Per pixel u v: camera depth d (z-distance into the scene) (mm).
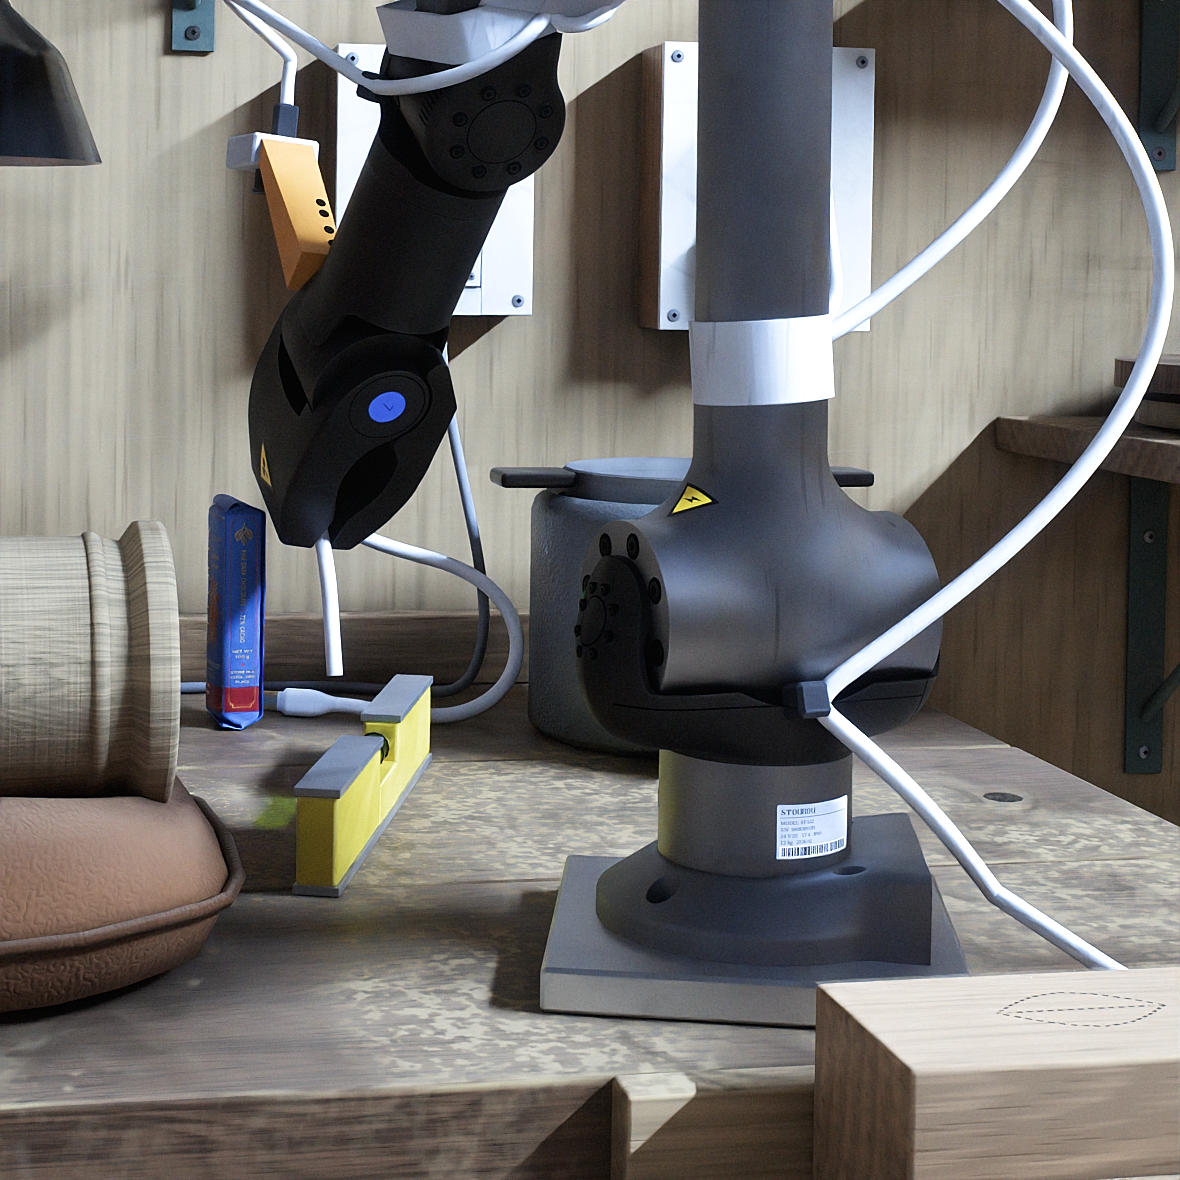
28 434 1190
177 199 1200
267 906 790
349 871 824
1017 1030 584
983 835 905
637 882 721
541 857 861
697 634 688
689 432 1256
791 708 698
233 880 714
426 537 1231
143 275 1198
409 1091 620
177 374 1203
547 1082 627
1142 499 1304
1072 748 1305
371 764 871
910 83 1274
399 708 950
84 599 724
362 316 987
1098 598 1305
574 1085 628
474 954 738
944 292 1282
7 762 717
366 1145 618
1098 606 1305
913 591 721
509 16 903
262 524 1097
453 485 1233
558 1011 680
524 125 931
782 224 710
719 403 717
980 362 1287
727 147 715
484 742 1069
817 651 707
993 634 1294
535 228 1237
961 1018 593
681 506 715
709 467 720
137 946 671
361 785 849
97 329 1194
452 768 1013
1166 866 861
